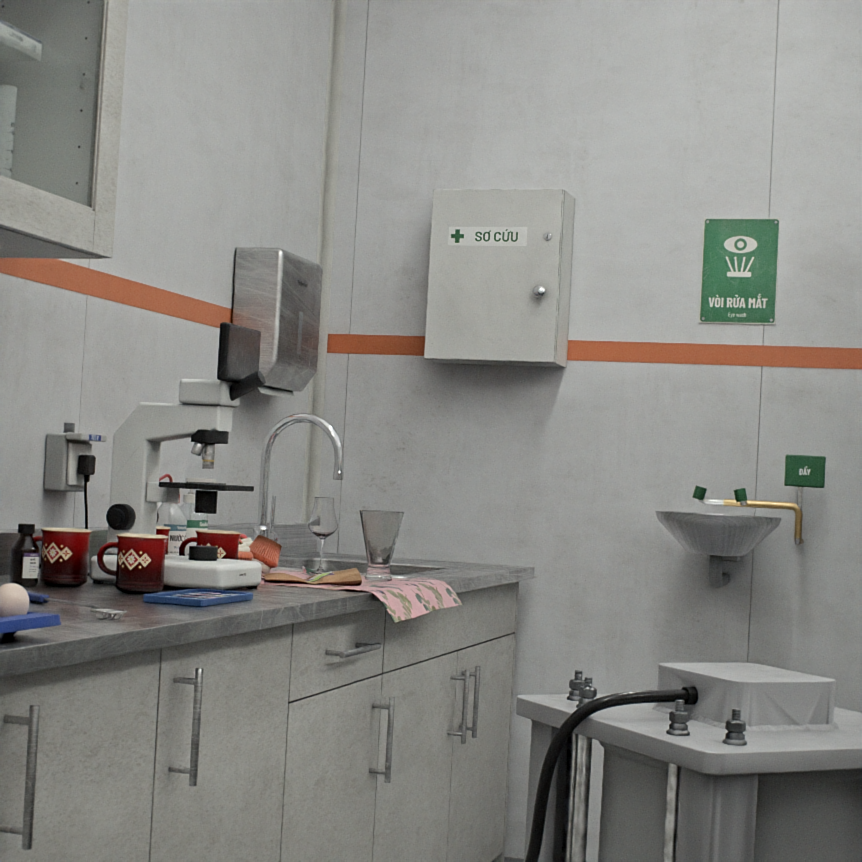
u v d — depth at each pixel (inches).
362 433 176.27
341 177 178.29
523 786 169.31
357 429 176.46
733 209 165.48
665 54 168.24
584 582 168.36
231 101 154.14
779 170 164.27
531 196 165.64
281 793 106.44
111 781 83.57
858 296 161.44
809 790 73.04
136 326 137.67
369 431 176.04
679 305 166.69
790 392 163.00
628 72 169.32
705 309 165.73
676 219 167.17
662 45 168.38
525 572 163.36
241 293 155.67
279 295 154.69
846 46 162.82
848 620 160.36
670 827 72.67
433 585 131.14
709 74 166.80
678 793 72.69
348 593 115.76
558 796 83.48
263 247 163.14
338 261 177.96
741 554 154.27
